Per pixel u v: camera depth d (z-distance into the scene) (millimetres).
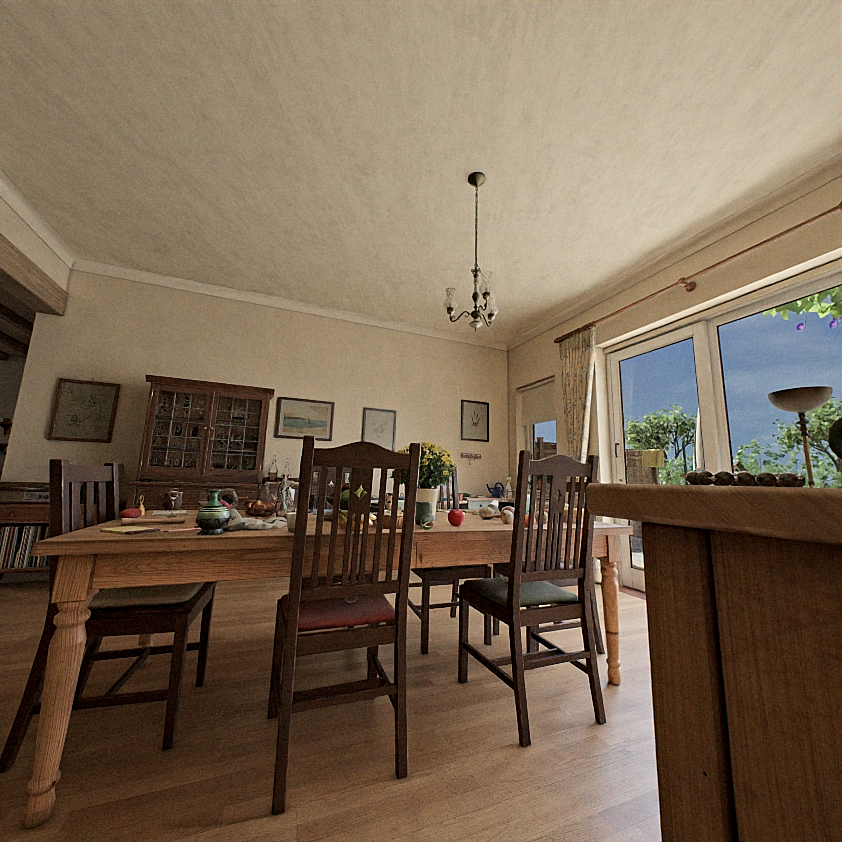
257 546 1244
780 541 193
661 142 2205
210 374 3959
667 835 229
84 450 3467
